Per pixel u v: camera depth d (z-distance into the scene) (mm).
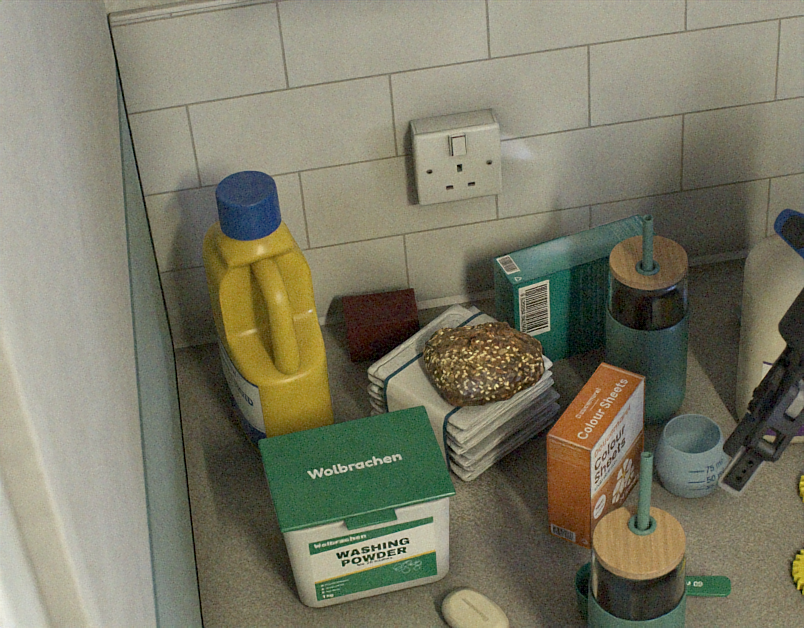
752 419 1417
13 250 750
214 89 1713
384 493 1545
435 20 1703
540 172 1839
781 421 1305
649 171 1860
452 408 1685
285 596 1626
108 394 1081
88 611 675
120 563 983
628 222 1819
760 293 1614
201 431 1803
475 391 1669
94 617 690
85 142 1202
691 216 1908
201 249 1834
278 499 1549
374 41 1707
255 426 1734
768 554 1617
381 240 1863
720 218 1916
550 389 1756
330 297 1902
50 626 673
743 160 1870
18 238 773
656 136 1832
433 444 1587
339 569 1576
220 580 1647
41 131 933
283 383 1682
